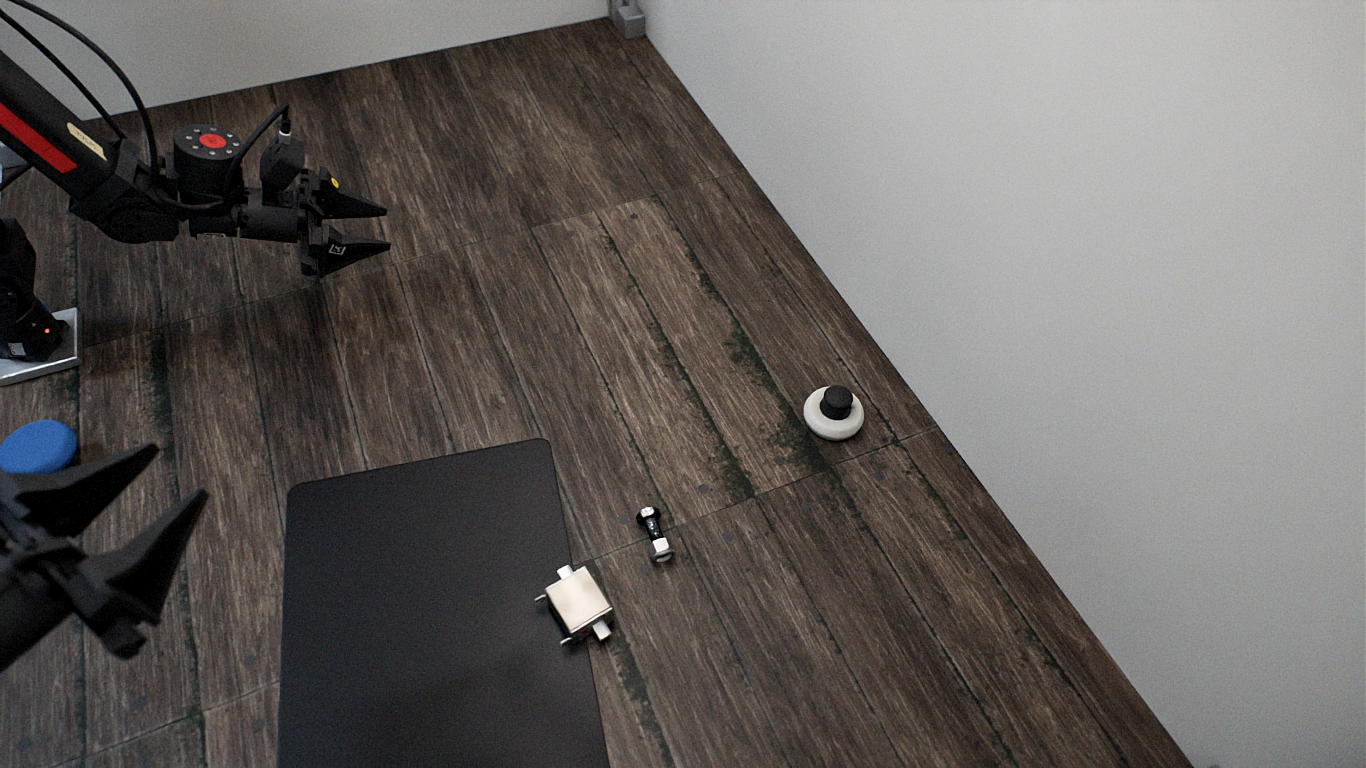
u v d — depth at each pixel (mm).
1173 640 703
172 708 729
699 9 1183
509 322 1012
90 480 547
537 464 890
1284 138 490
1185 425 622
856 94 886
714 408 945
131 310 1003
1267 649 616
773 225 1134
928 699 756
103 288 1023
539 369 970
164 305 1010
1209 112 528
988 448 864
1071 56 613
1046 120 654
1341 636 557
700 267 1080
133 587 529
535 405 939
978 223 768
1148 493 677
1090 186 634
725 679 761
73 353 942
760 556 836
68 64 1158
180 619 777
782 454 910
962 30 709
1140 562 710
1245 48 495
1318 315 504
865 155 906
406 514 849
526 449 901
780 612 801
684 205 1152
